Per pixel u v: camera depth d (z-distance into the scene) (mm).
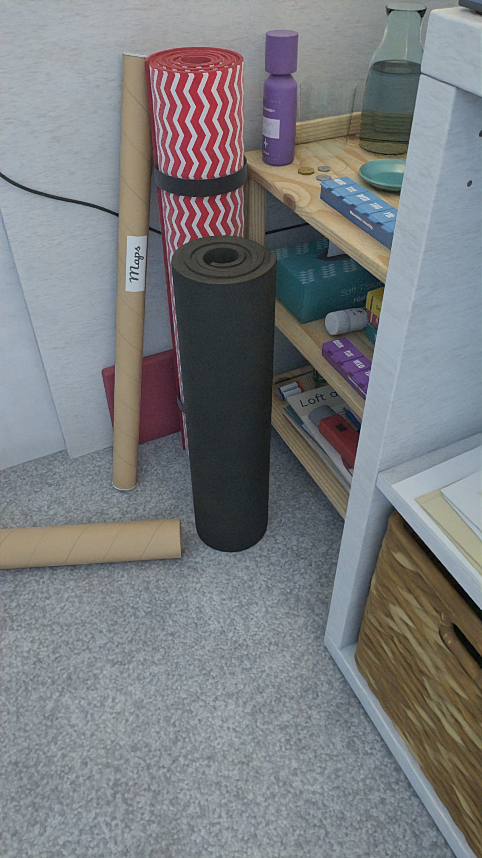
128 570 990
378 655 730
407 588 622
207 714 827
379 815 739
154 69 718
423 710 665
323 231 755
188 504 1086
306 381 1208
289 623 922
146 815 741
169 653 889
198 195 791
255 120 912
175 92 717
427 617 599
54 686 855
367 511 633
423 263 443
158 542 965
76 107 796
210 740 803
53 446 1169
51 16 723
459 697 588
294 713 827
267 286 706
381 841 720
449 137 383
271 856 710
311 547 1019
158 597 955
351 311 937
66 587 968
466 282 476
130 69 762
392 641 685
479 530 528
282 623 922
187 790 761
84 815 741
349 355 873
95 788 763
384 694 757
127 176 828
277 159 865
